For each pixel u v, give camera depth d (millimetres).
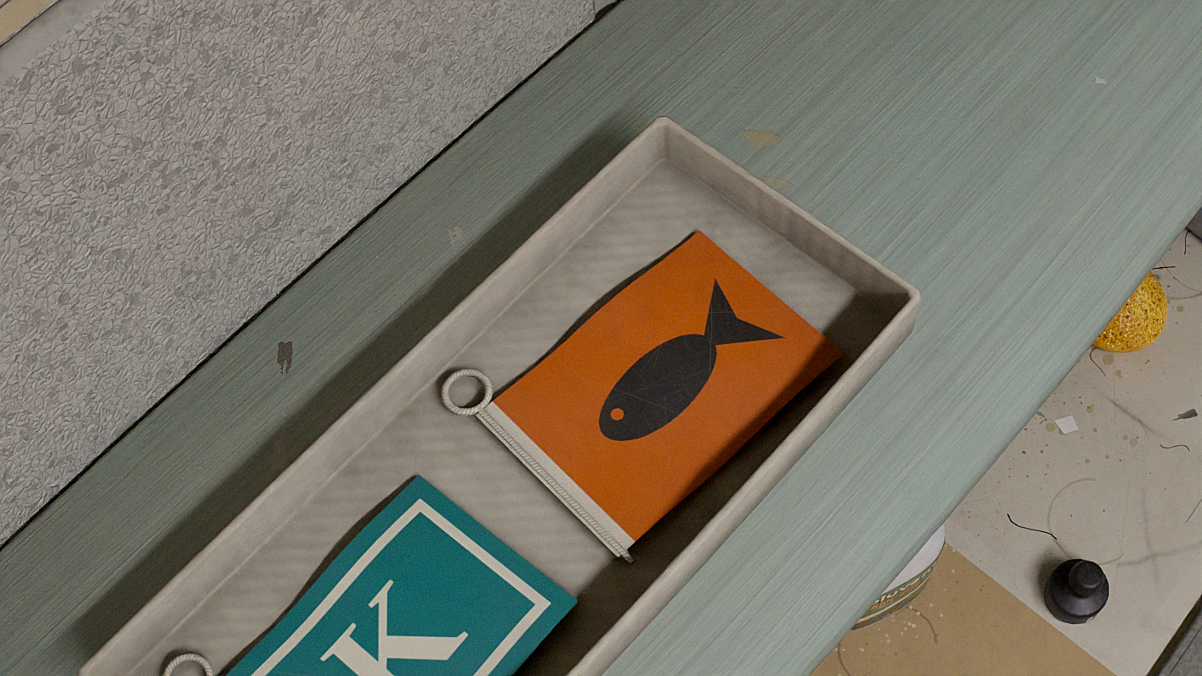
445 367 432
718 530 388
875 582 395
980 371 424
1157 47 479
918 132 467
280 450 425
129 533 414
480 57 465
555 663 386
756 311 432
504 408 421
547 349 434
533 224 459
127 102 353
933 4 493
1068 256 441
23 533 416
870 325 431
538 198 463
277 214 432
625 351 427
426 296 448
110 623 401
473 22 450
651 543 402
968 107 471
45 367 389
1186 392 963
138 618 378
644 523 401
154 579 407
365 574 397
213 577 397
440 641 387
